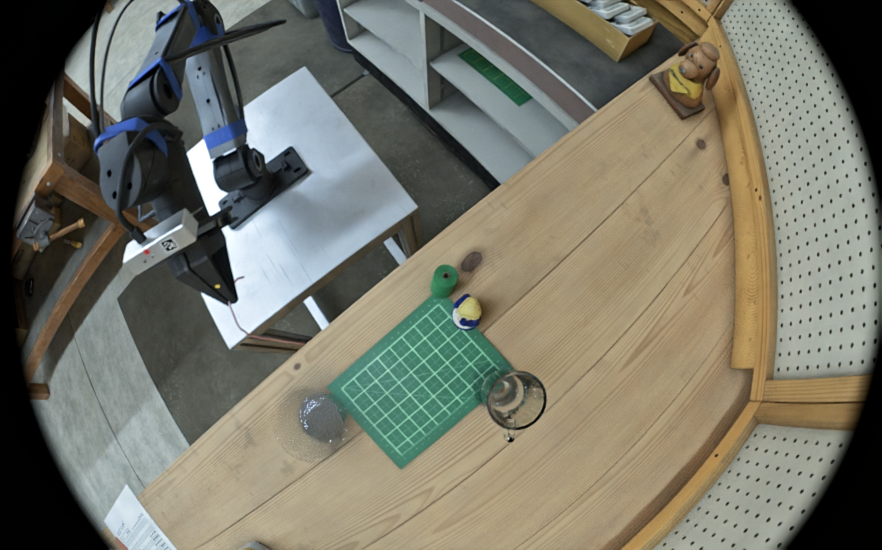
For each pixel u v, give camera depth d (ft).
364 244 2.224
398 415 1.934
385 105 6.049
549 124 3.894
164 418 4.911
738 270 2.082
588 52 2.683
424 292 2.081
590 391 1.975
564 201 2.202
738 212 2.133
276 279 2.175
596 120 2.333
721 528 1.128
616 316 2.064
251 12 6.752
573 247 2.143
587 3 2.519
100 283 5.370
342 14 4.747
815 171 1.350
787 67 1.462
